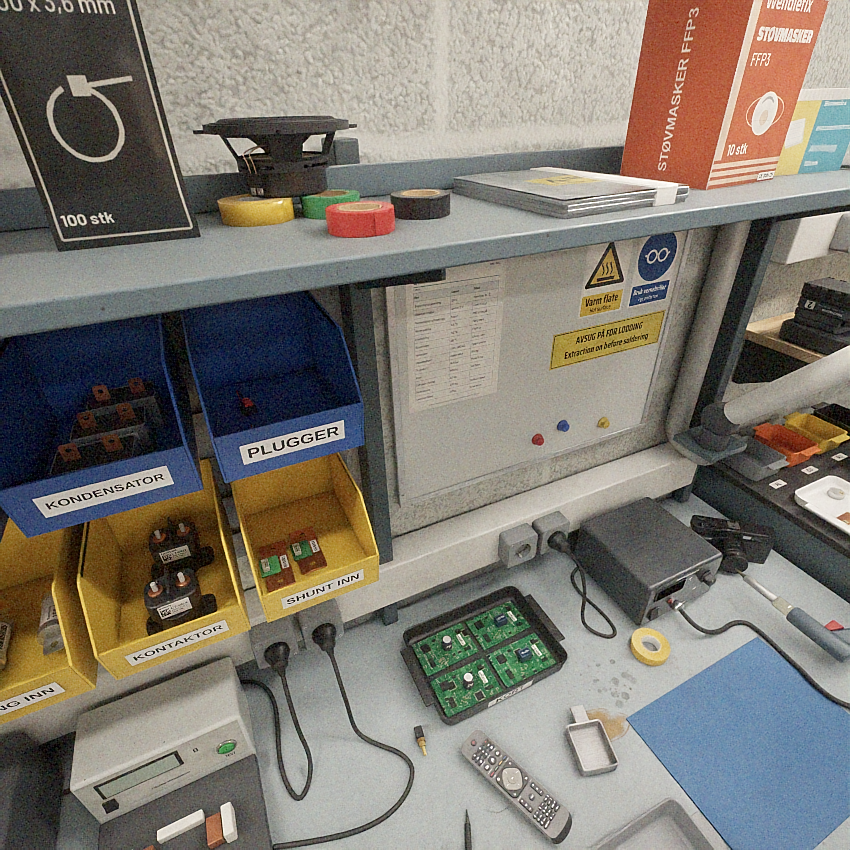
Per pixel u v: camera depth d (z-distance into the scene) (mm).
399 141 640
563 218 456
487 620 1017
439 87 630
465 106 654
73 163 367
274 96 561
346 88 587
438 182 615
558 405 985
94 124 360
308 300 631
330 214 411
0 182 499
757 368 1164
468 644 973
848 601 1061
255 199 492
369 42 575
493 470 996
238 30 521
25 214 464
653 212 472
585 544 1082
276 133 424
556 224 437
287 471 780
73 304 303
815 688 890
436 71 620
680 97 565
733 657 942
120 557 707
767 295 1131
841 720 843
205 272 335
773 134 588
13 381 507
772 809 741
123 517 701
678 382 1106
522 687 888
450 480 957
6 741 708
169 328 621
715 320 1004
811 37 546
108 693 774
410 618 1033
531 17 637
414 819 743
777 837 713
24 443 493
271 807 760
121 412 531
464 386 859
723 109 531
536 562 1150
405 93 617
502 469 1003
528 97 684
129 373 614
